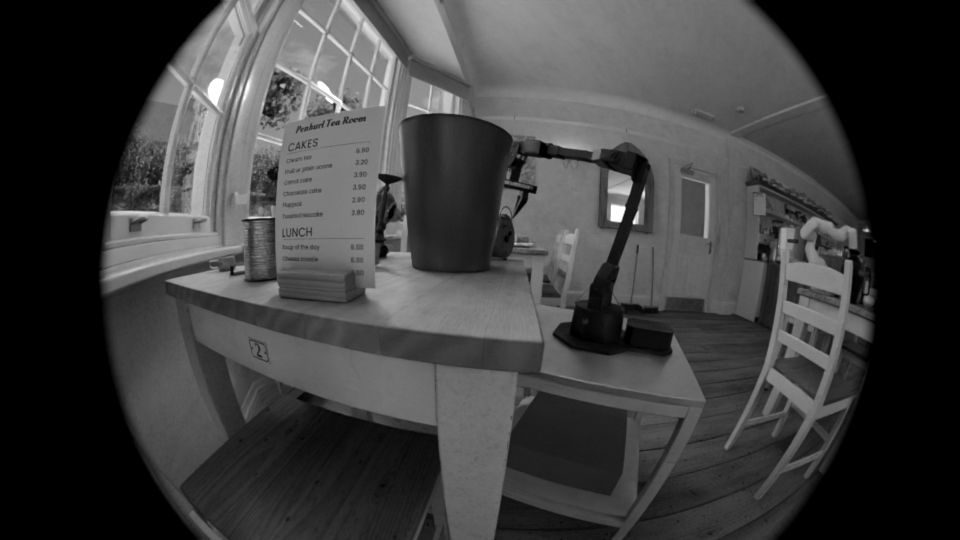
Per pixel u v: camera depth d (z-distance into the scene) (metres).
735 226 2.720
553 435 0.621
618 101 2.667
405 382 0.239
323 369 0.250
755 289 2.562
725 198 2.734
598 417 0.687
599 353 0.529
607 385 0.403
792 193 2.285
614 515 0.426
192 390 0.362
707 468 0.665
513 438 0.612
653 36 1.335
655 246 3.009
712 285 2.967
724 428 0.857
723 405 1.039
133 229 0.178
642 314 2.931
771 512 0.288
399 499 0.288
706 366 1.528
